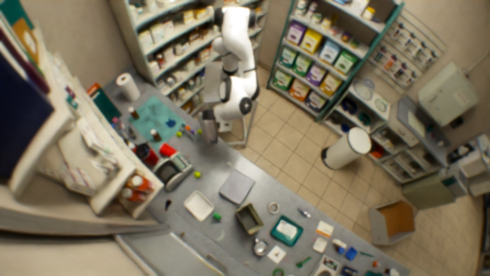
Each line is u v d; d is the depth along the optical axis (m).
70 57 0.702
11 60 0.079
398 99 1.698
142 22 0.815
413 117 1.580
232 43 0.663
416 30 1.040
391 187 2.200
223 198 1.010
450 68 0.954
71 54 0.697
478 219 2.181
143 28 1.013
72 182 0.282
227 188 0.978
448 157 1.697
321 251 0.923
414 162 1.978
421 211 2.094
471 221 2.130
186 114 1.204
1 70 0.064
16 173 0.124
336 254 0.940
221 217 0.935
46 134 0.164
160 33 1.027
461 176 1.424
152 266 0.348
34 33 0.273
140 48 0.934
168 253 0.515
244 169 1.102
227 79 0.676
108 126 0.700
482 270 1.422
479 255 1.730
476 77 0.822
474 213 2.239
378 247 1.801
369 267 0.911
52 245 0.146
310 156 2.218
